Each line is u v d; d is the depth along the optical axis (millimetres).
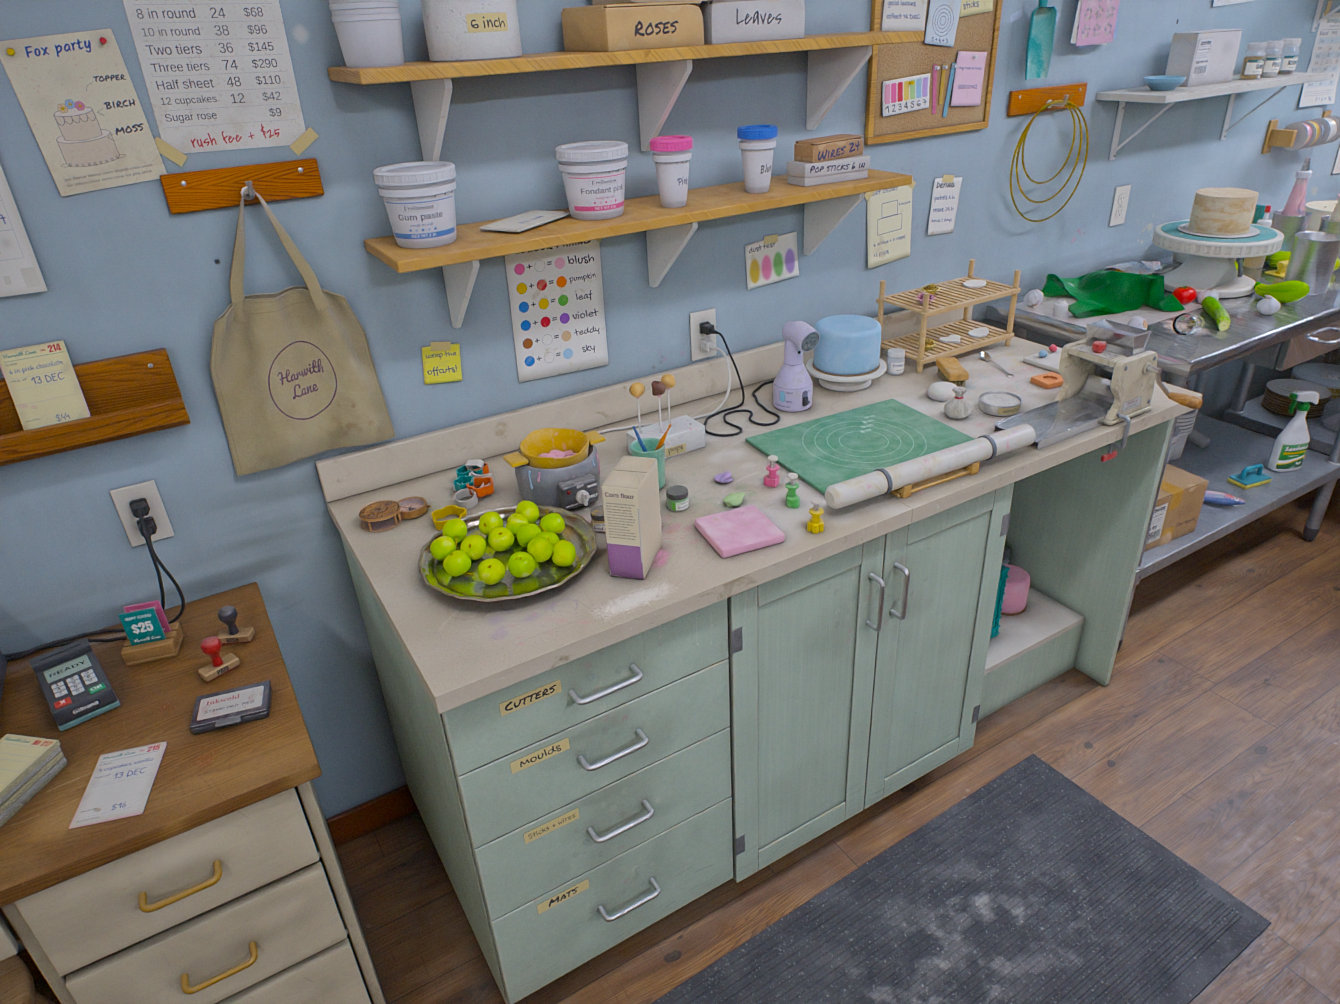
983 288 2275
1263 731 2272
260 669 1474
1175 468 2558
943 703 1987
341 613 1861
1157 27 2469
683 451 1849
